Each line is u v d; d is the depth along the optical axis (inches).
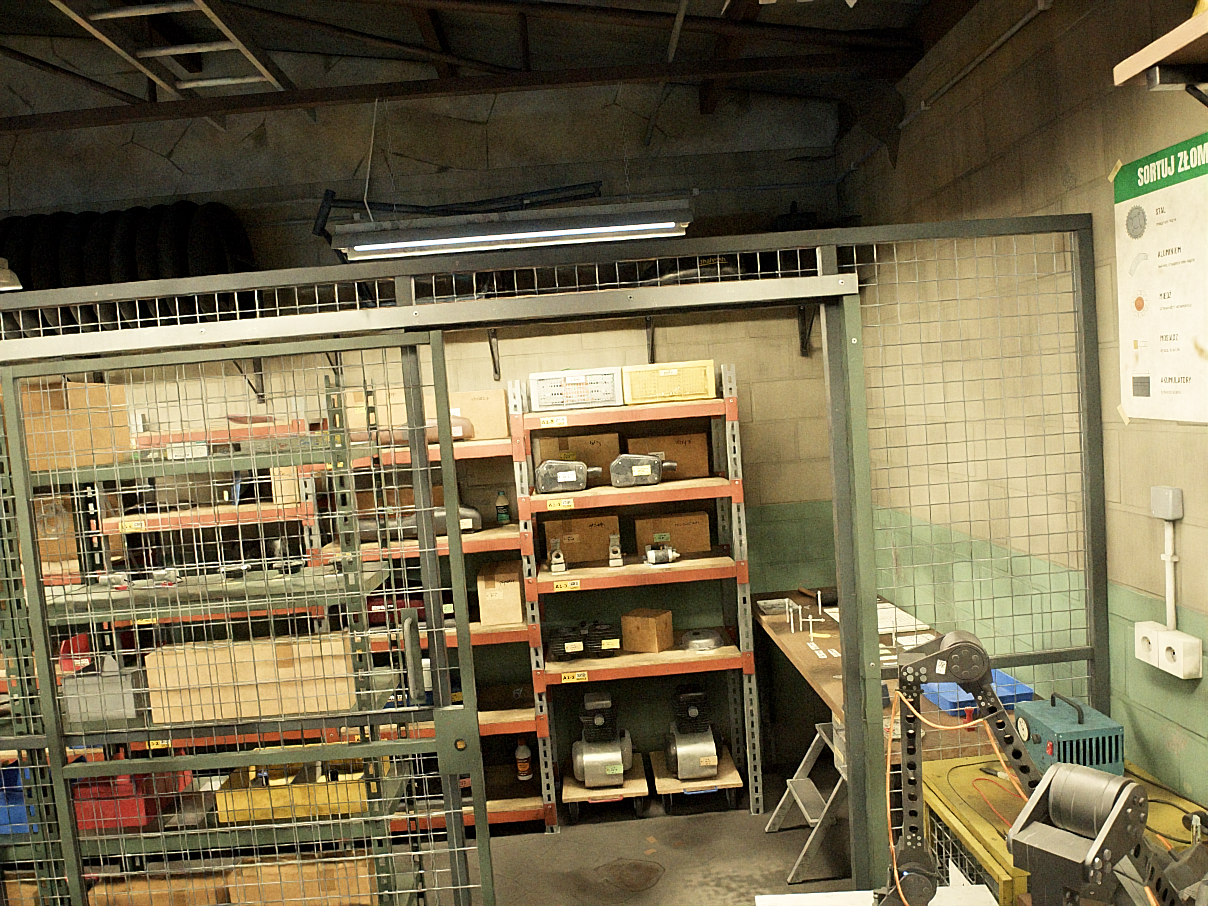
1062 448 93.03
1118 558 84.30
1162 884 36.78
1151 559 79.16
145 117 118.94
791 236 83.09
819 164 162.28
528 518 144.71
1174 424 74.67
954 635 54.81
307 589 87.27
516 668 166.46
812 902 64.58
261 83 158.72
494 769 164.30
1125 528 82.83
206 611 86.07
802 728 168.99
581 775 151.79
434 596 84.17
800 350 163.85
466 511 148.05
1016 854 32.86
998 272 103.92
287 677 87.39
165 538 162.70
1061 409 85.91
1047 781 34.62
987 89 102.40
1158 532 77.88
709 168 161.65
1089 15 81.22
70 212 145.37
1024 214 96.87
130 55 103.65
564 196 161.09
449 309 80.40
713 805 154.15
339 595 86.40
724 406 144.59
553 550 150.28
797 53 142.90
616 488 147.56
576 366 163.16
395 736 146.32
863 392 82.44
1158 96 72.74
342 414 85.13
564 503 144.73
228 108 119.16
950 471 122.62
